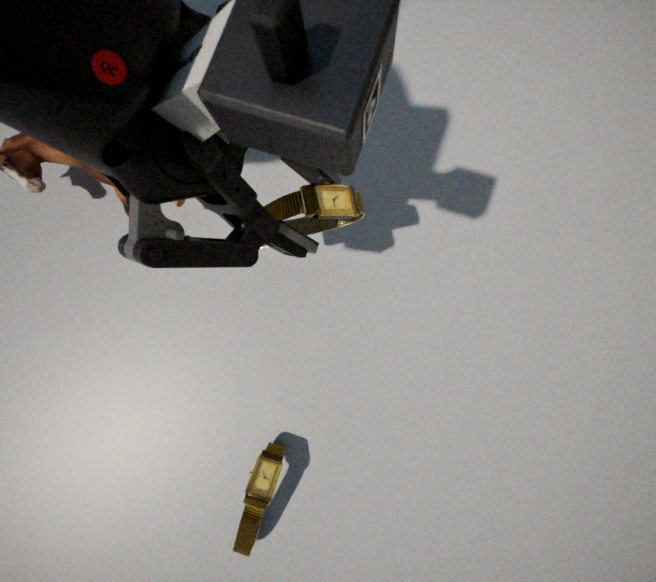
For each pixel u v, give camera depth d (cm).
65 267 34.1
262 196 35.4
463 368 33.0
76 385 32.4
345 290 34.0
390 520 31.0
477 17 38.8
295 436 31.9
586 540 30.9
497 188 35.8
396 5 8.9
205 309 33.6
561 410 32.5
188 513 30.9
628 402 32.7
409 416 32.3
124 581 30.0
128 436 31.8
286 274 34.2
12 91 9.9
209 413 32.2
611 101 37.4
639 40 38.6
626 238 35.1
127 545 30.4
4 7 8.6
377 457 31.7
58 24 9.3
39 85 9.9
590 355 33.3
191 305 33.7
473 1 39.1
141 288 33.9
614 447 32.1
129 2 10.2
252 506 26.6
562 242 35.0
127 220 34.9
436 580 30.3
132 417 32.0
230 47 8.9
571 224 35.3
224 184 15.8
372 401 32.5
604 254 34.9
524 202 35.6
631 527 31.1
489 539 30.8
